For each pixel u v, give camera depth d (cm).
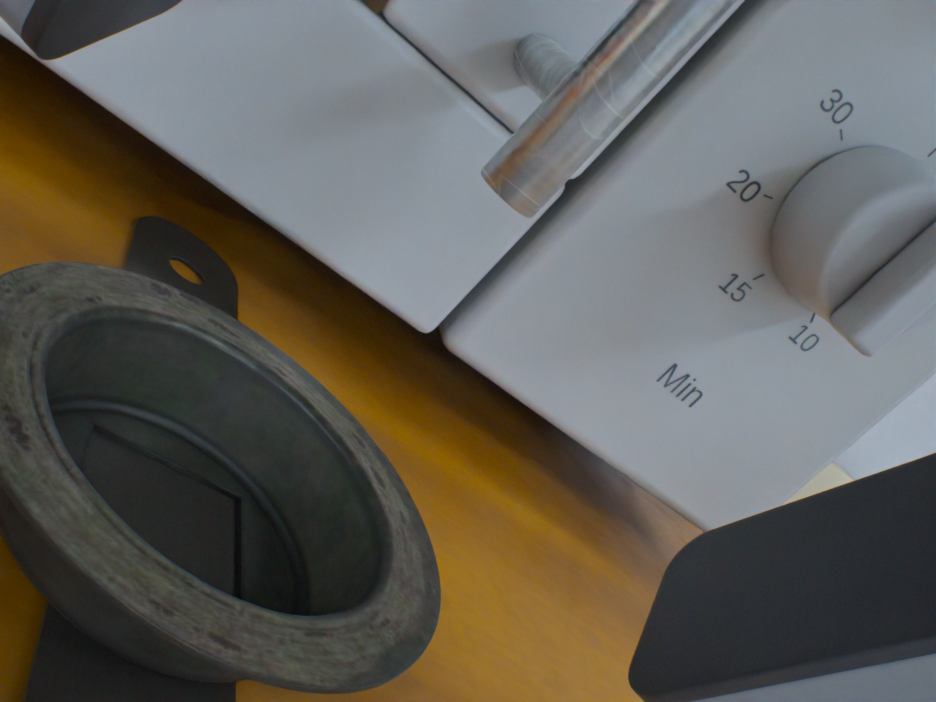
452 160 19.7
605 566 23.2
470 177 19.9
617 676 19.0
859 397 24.6
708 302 22.4
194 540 12.6
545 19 18.6
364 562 12.7
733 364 23.4
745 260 22.0
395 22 18.2
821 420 24.8
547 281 21.4
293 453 14.1
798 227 20.6
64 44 7.8
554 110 15.3
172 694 10.3
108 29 8.3
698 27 14.8
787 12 19.3
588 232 21.0
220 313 14.3
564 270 21.4
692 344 22.9
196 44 17.8
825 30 19.7
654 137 20.2
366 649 10.6
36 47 7.4
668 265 21.7
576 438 23.8
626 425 23.8
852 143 21.0
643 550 26.2
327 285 24.1
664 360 23.0
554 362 22.5
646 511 29.3
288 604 12.8
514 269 21.3
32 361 10.2
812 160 21.1
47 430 9.5
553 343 22.3
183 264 19.0
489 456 23.2
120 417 13.3
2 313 10.5
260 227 23.8
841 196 19.9
